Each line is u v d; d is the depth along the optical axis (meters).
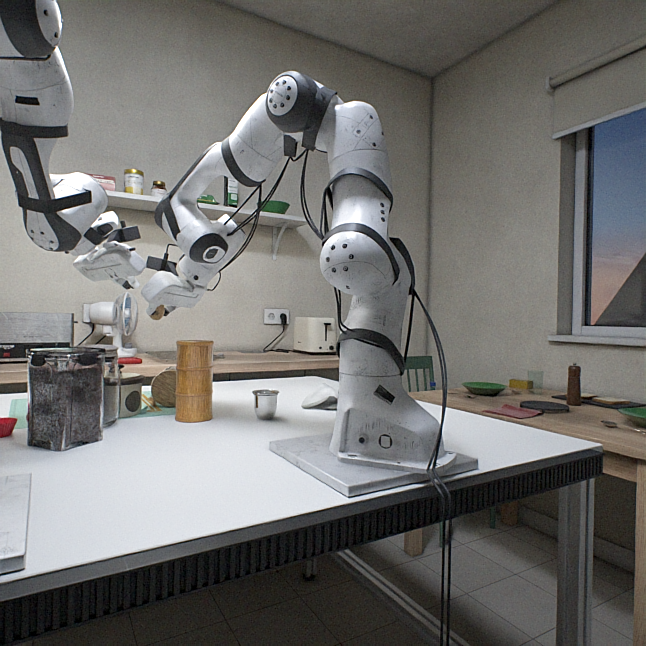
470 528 2.461
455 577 1.992
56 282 2.101
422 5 2.454
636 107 2.050
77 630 1.618
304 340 2.373
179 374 1.115
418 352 3.176
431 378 2.818
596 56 2.231
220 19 2.459
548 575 2.020
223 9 2.466
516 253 2.603
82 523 0.569
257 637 1.599
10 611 0.423
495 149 2.736
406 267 0.846
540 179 2.480
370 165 0.804
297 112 0.819
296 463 0.798
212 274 1.182
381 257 0.751
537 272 2.489
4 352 1.704
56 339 1.787
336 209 0.821
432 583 1.944
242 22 2.519
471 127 2.896
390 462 0.745
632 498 2.069
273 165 0.991
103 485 0.695
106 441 0.933
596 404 1.951
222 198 2.478
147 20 2.278
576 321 2.429
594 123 2.209
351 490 0.665
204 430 1.036
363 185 0.798
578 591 0.959
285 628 1.648
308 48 2.722
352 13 2.528
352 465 0.755
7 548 0.472
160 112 2.315
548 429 1.546
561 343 2.366
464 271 2.931
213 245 1.068
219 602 1.790
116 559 0.493
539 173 2.485
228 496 0.661
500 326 2.690
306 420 1.153
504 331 2.666
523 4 2.432
